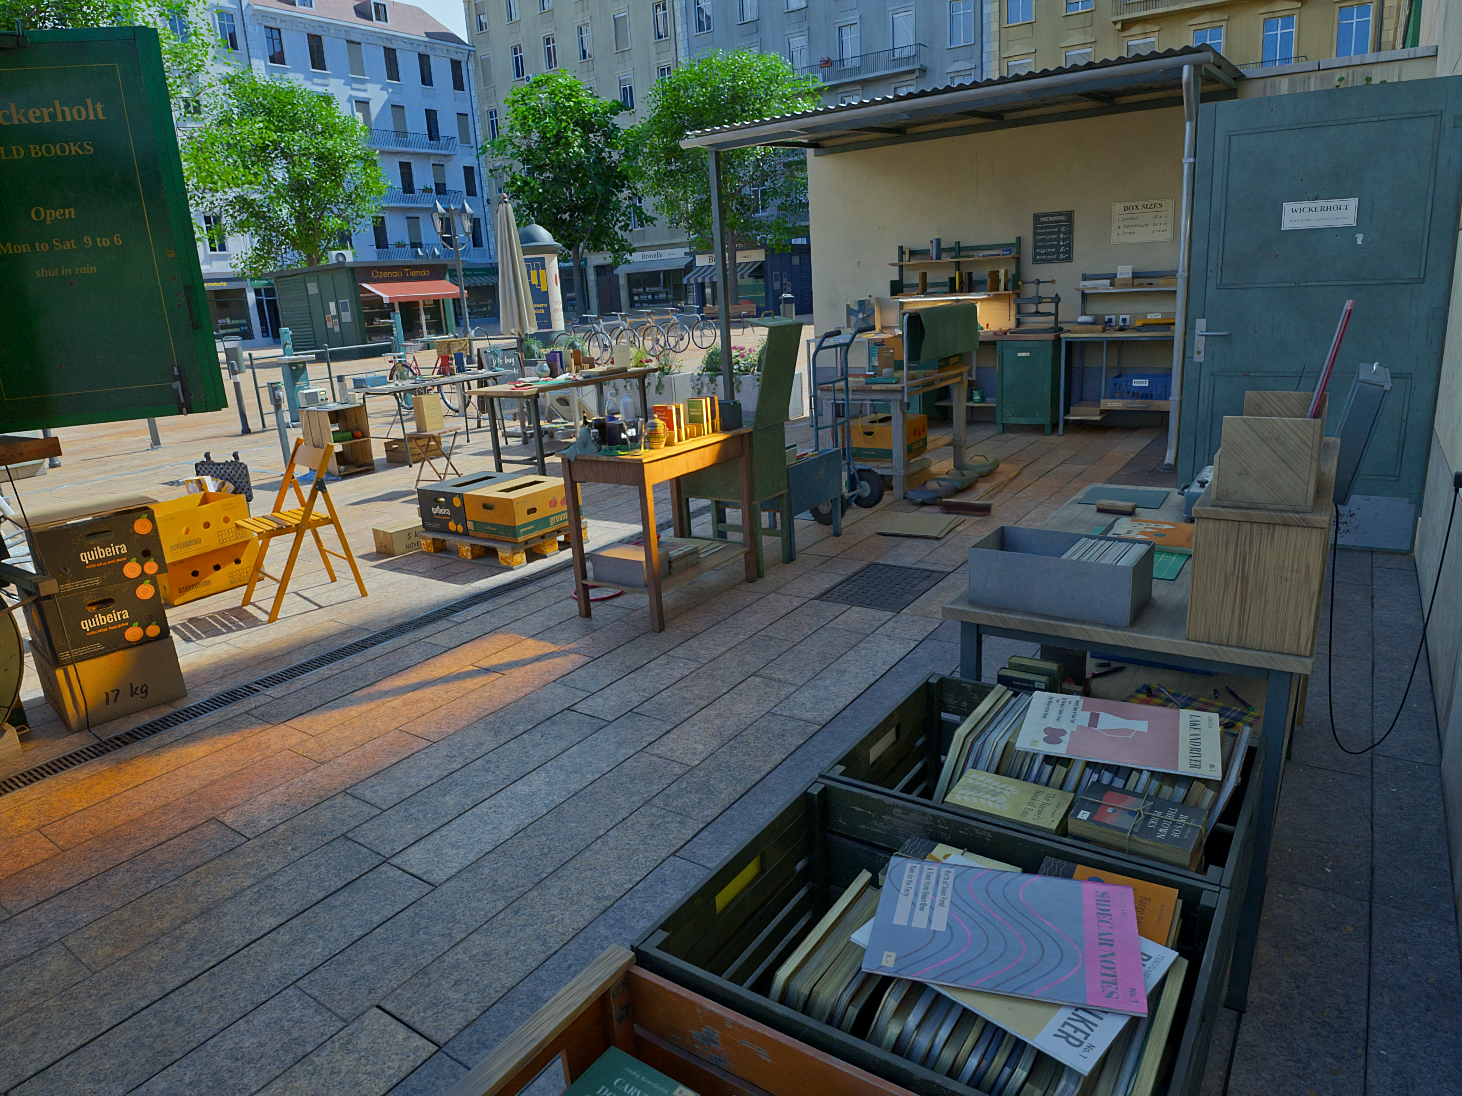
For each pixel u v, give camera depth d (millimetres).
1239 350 4344
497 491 5231
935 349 5798
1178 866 1147
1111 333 7274
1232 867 1114
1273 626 1480
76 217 3014
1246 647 1513
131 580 3314
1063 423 7703
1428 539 3644
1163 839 1159
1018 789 1345
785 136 7134
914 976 914
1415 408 4016
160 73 2969
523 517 4896
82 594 3207
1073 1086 811
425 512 5284
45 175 2957
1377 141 3828
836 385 5881
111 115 2966
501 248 9299
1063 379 7582
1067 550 1852
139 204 3056
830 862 1403
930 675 1725
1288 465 1421
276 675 3679
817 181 9080
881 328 9114
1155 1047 821
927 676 1721
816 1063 886
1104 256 7759
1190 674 2242
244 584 4953
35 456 2872
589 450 3844
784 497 4597
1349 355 4102
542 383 7158
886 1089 843
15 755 3073
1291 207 4064
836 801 1364
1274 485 1440
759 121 7033
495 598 4464
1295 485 1423
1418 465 4066
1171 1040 1150
